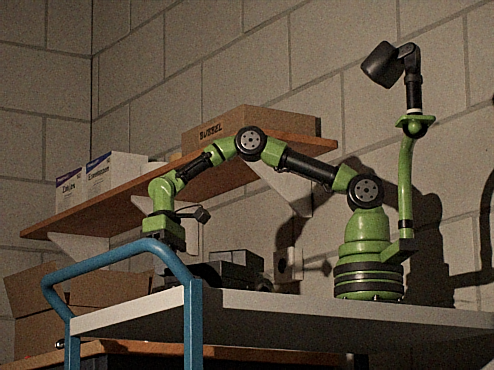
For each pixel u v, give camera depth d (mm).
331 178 2797
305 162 2808
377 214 2756
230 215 3734
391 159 3148
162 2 4212
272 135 3233
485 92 2893
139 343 2941
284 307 2418
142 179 3640
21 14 4503
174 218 2786
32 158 4426
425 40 3086
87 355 2941
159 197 2804
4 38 4453
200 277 2424
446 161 2978
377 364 3113
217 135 3355
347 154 3299
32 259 4357
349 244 2742
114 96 4432
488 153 2865
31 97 4465
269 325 2573
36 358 3166
